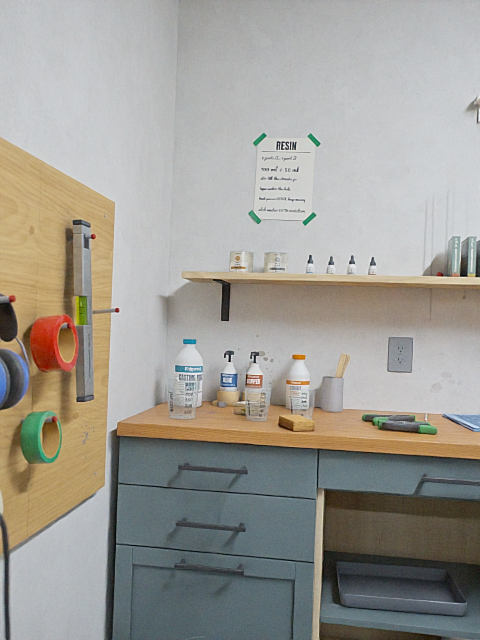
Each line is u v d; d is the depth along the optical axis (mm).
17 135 1209
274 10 2266
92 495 1651
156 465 1735
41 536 1367
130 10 1811
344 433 1675
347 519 2182
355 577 1951
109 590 1804
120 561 1748
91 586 1666
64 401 1390
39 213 1246
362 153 2209
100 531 1717
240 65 2283
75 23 1448
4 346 1131
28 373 1030
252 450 1693
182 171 2313
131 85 1841
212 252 2291
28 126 1249
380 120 2201
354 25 2219
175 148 2318
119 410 1835
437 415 2109
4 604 633
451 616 1714
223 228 2286
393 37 2197
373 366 2194
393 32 2197
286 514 1676
